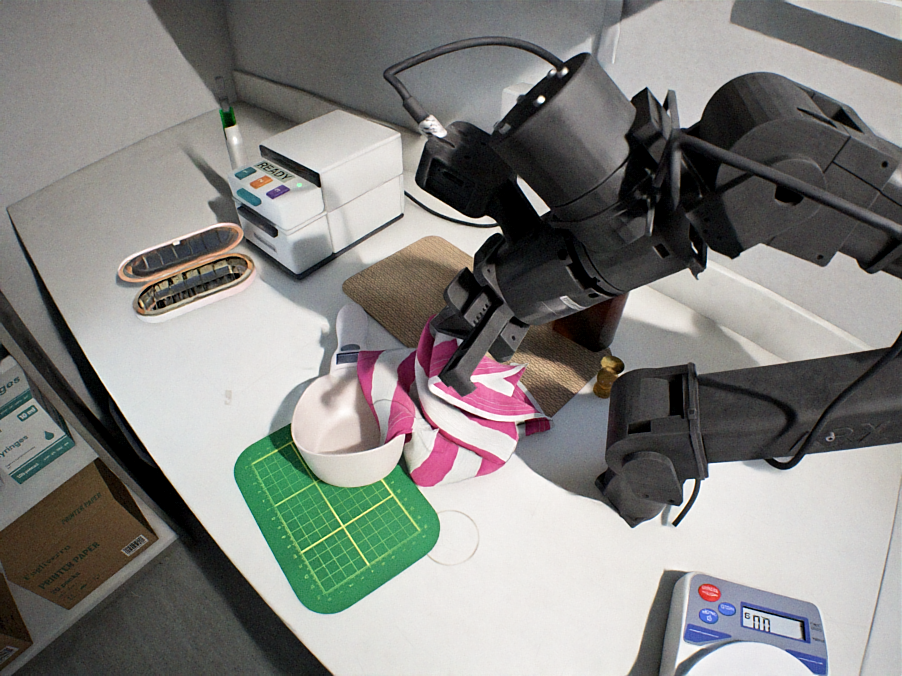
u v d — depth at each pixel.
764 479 0.438
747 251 0.523
